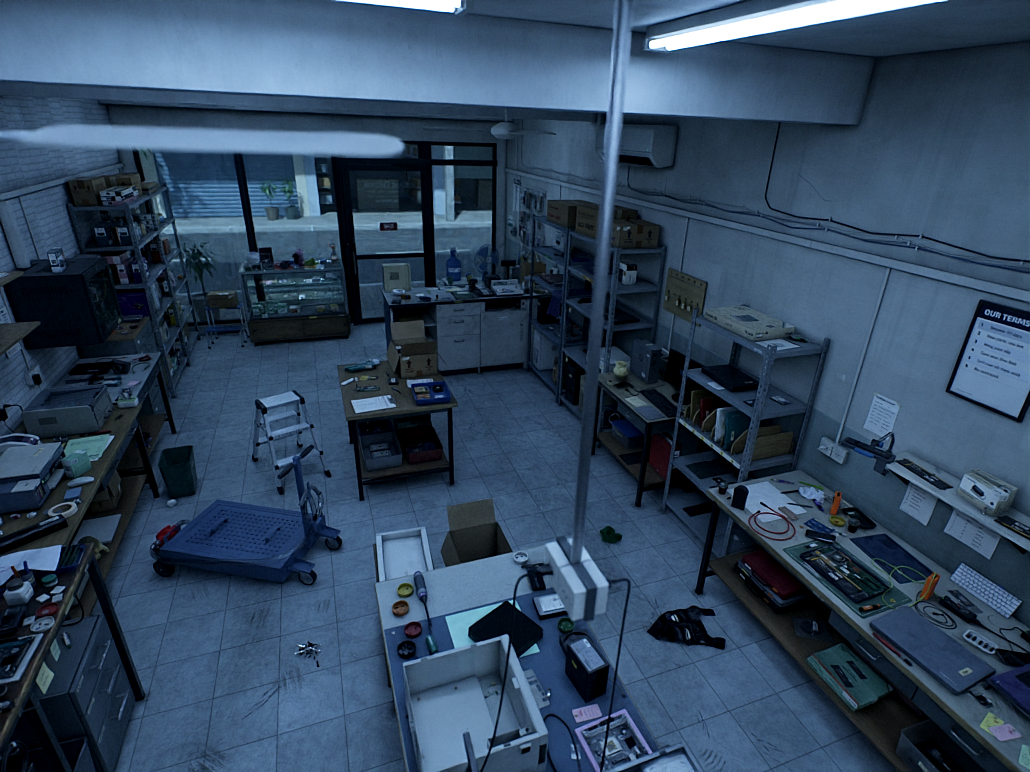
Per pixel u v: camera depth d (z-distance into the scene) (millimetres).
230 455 4835
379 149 745
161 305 5877
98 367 4534
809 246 3257
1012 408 2396
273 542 3749
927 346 2710
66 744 2229
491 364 6615
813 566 2707
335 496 4362
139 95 4085
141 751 2567
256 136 753
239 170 6897
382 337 7624
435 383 4456
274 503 4255
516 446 5145
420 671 2098
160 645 3082
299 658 3040
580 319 6283
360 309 7985
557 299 5612
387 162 7328
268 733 2663
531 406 5895
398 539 3114
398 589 2458
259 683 2897
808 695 2949
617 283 4563
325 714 2759
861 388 3072
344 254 7708
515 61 2218
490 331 6442
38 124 4514
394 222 7672
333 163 7222
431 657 1945
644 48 2221
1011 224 2329
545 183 6754
